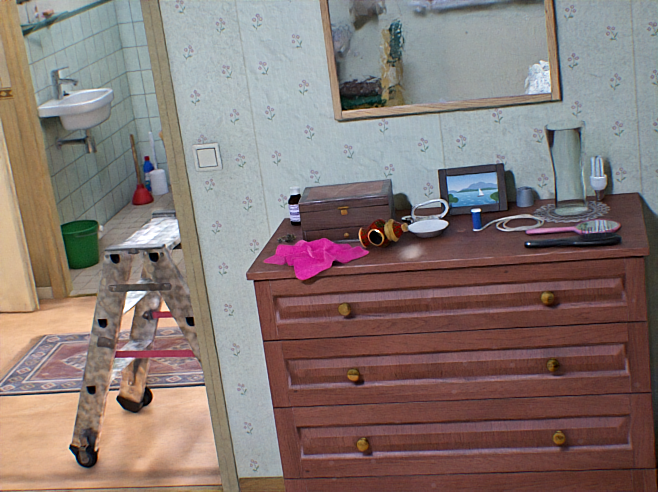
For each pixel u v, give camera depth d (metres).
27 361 5.417
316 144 3.635
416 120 3.559
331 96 3.583
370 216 3.378
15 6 5.885
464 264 3.156
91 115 6.607
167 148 3.710
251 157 3.683
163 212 4.460
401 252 3.265
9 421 4.841
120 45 7.873
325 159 3.644
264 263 3.327
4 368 5.388
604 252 3.080
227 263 3.801
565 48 3.422
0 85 5.921
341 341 3.296
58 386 5.101
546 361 3.209
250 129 3.657
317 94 3.589
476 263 3.149
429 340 3.249
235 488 4.025
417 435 3.340
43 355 5.462
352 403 3.345
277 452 3.970
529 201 3.503
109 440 4.559
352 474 3.411
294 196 3.696
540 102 3.480
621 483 3.274
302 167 3.664
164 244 4.081
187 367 5.114
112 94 6.808
